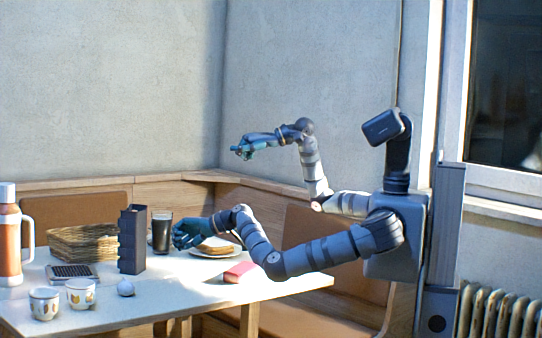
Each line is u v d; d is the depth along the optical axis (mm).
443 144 2727
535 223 2273
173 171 3391
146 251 2500
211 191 3514
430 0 2610
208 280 2211
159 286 2117
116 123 3195
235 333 2791
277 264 1799
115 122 3191
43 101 2945
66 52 2981
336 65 2984
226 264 2403
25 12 2826
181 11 3333
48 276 2072
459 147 2652
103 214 3104
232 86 3499
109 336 2755
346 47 2937
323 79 3044
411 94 2705
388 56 2776
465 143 2665
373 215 1806
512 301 2305
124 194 3170
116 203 3145
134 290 2061
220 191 3494
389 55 2772
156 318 1885
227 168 3559
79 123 3073
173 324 2954
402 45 2722
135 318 1842
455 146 2660
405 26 2705
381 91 2813
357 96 2908
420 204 1830
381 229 1740
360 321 2859
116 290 2048
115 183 3135
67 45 2979
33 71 2893
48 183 2920
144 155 3317
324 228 2950
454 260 1876
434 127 2726
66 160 3057
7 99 2835
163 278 2199
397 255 1854
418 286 2724
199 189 3464
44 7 2879
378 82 2822
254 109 3386
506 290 2431
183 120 3433
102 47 3091
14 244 1981
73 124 3055
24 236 2863
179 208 3403
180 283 2161
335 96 2998
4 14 2766
